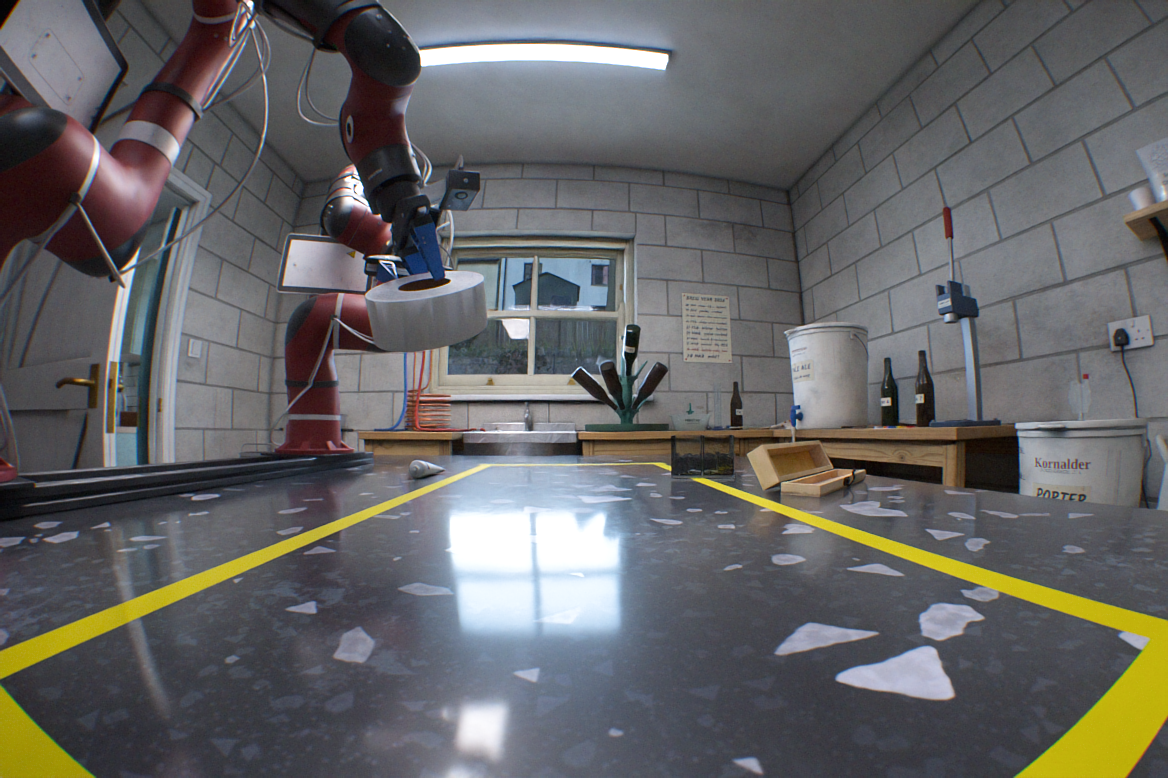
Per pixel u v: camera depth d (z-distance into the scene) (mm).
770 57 1381
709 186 2452
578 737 99
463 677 126
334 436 833
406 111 1614
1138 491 452
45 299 345
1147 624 76
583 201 2308
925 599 172
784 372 2472
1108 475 481
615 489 638
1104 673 68
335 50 300
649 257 2359
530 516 428
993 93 893
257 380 1806
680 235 2399
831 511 416
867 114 1629
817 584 216
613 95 1701
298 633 131
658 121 1913
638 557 289
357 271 878
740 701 116
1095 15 355
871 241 1801
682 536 347
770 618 179
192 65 229
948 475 846
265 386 1885
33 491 117
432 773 75
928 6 873
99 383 412
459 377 2257
